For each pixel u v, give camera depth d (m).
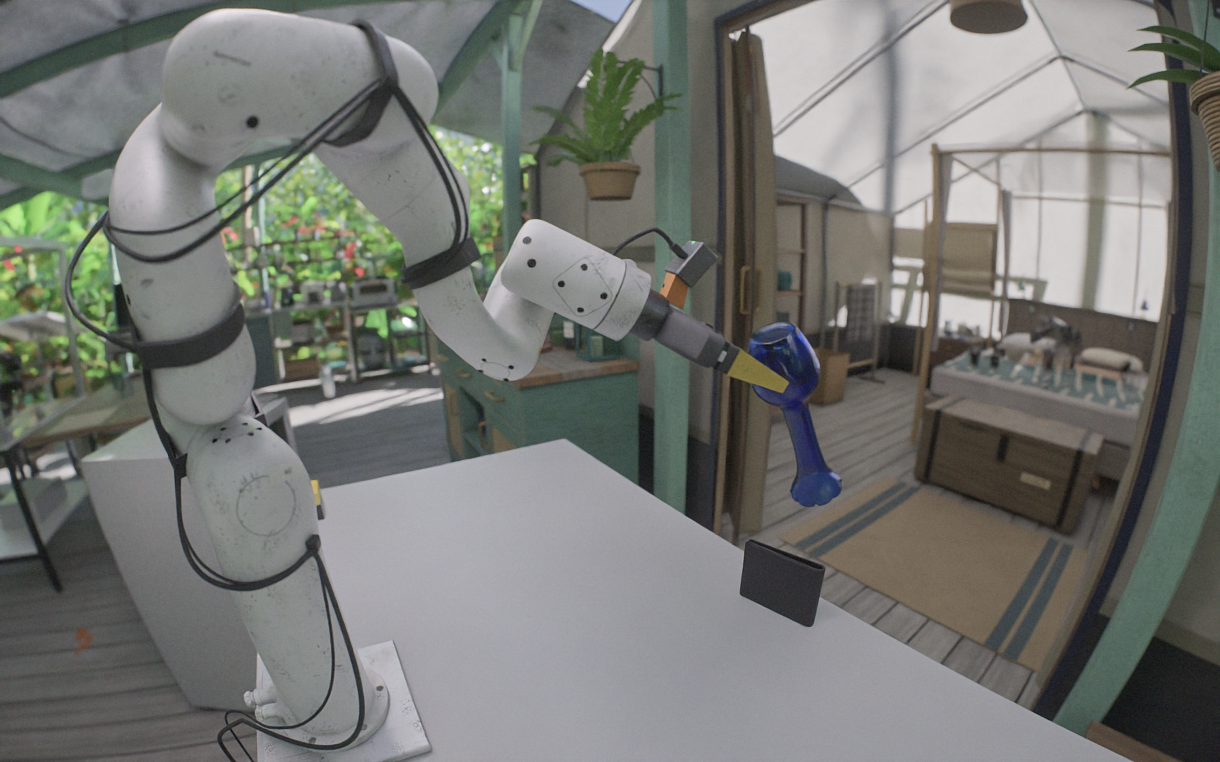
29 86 0.996
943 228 2.817
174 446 0.336
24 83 0.962
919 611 1.531
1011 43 2.132
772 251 1.755
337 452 3.060
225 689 0.988
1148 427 0.719
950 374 2.898
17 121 1.188
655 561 0.717
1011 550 1.795
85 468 0.761
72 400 1.660
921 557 1.857
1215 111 0.262
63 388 1.767
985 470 2.208
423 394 4.479
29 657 0.834
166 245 0.228
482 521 0.827
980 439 2.222
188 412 0.265
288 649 0.326
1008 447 2.087
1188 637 0.531
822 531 2.140
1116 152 1.685
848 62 2.330
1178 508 0.495
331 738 0.352
